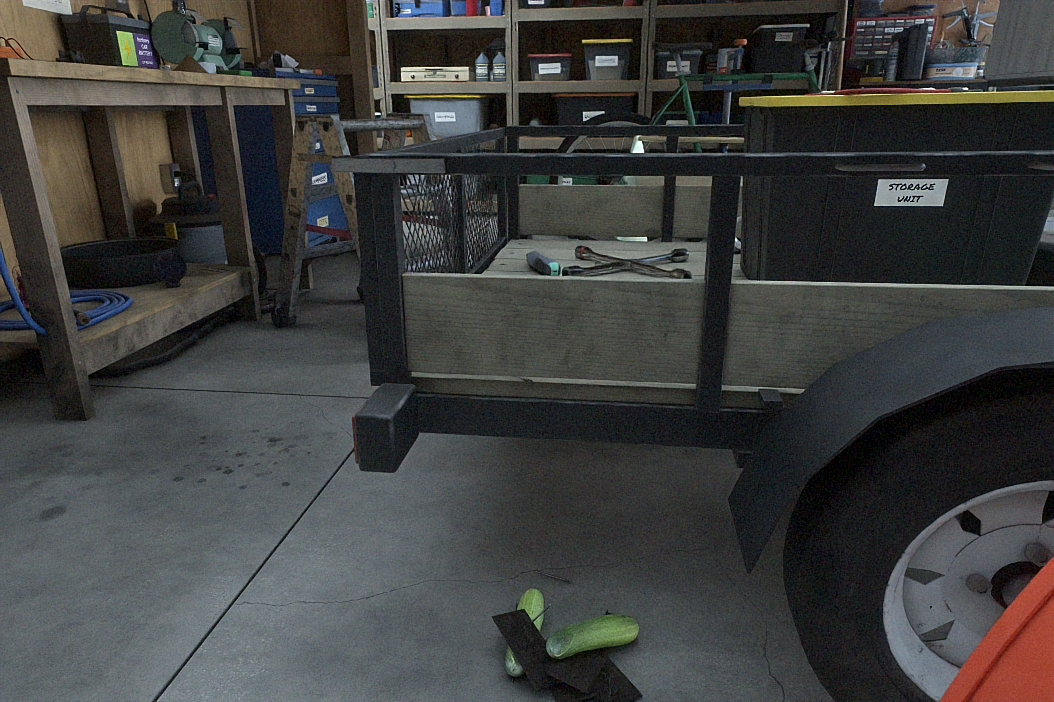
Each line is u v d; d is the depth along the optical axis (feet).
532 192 6.520
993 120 3.907
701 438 3.216
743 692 3.427
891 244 4.209
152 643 3.772
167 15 8.831
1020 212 4.058
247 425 6.288
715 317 2.983
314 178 11.769
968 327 2.672
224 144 8.617
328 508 4.989
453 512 4.925
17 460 5.719
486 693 3.426
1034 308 2.735
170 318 7.578
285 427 6.242
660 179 8.539
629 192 6.406
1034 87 14.921
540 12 16.052
